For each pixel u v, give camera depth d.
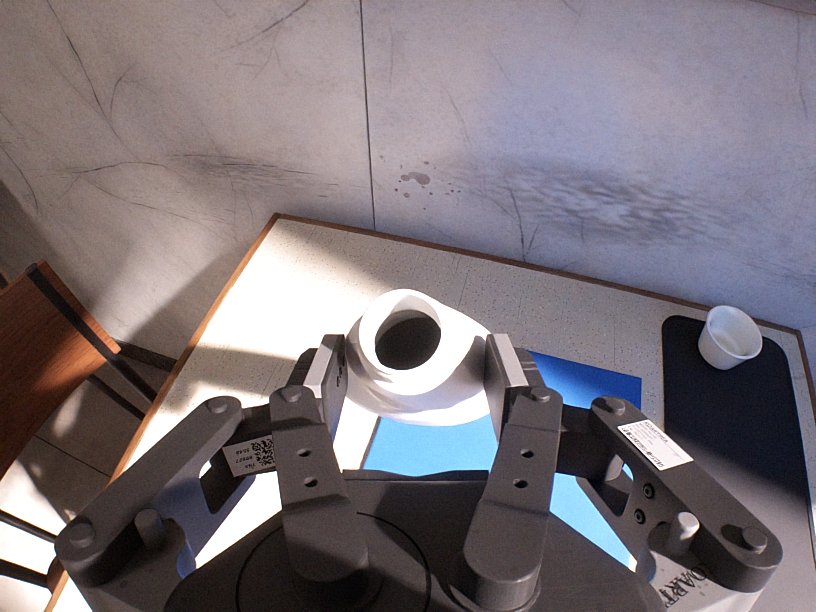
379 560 0.073
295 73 0.455
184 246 0.773
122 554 0.074
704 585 0.068
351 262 0.557
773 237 0.425
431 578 0.069
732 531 0.070
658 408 0.435
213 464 0.115
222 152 0.573
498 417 0.134
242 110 0.511
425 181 0.523
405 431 0.423
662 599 0.067
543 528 0.068
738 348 0.454
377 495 0.087
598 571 0.068
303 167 0.557
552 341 0.486
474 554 0.064
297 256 0.564
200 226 0.713
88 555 0.068
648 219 0.469
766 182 0.384
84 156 0.654
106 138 0.608
